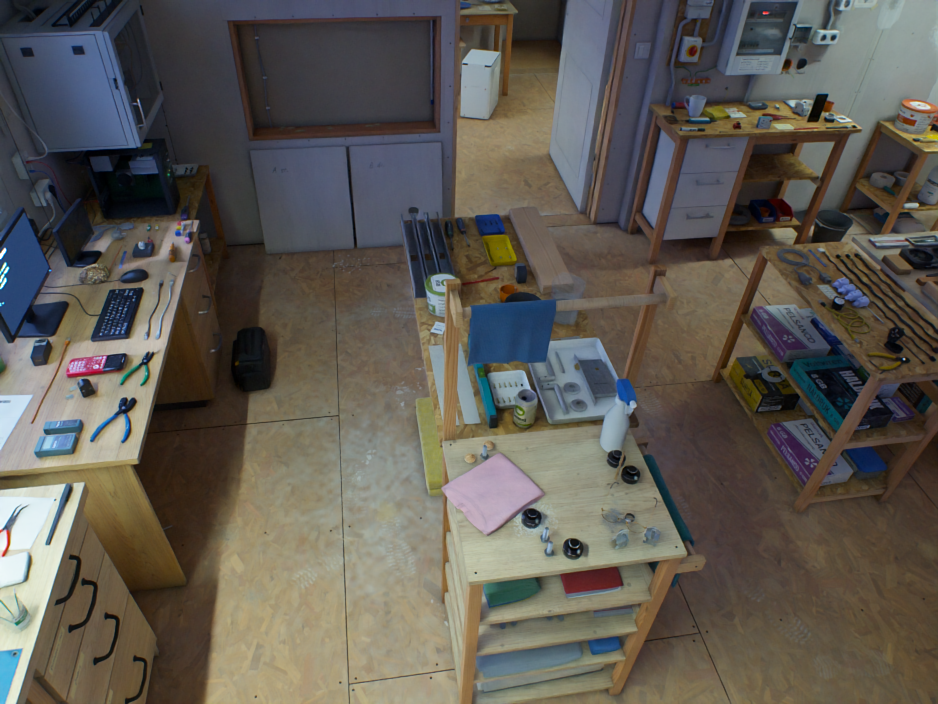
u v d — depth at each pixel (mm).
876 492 2781
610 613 1938
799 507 2752
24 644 1386
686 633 2374
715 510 2777
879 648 2342
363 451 2976
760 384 3050
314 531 2659
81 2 2843
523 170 5101
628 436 1921
